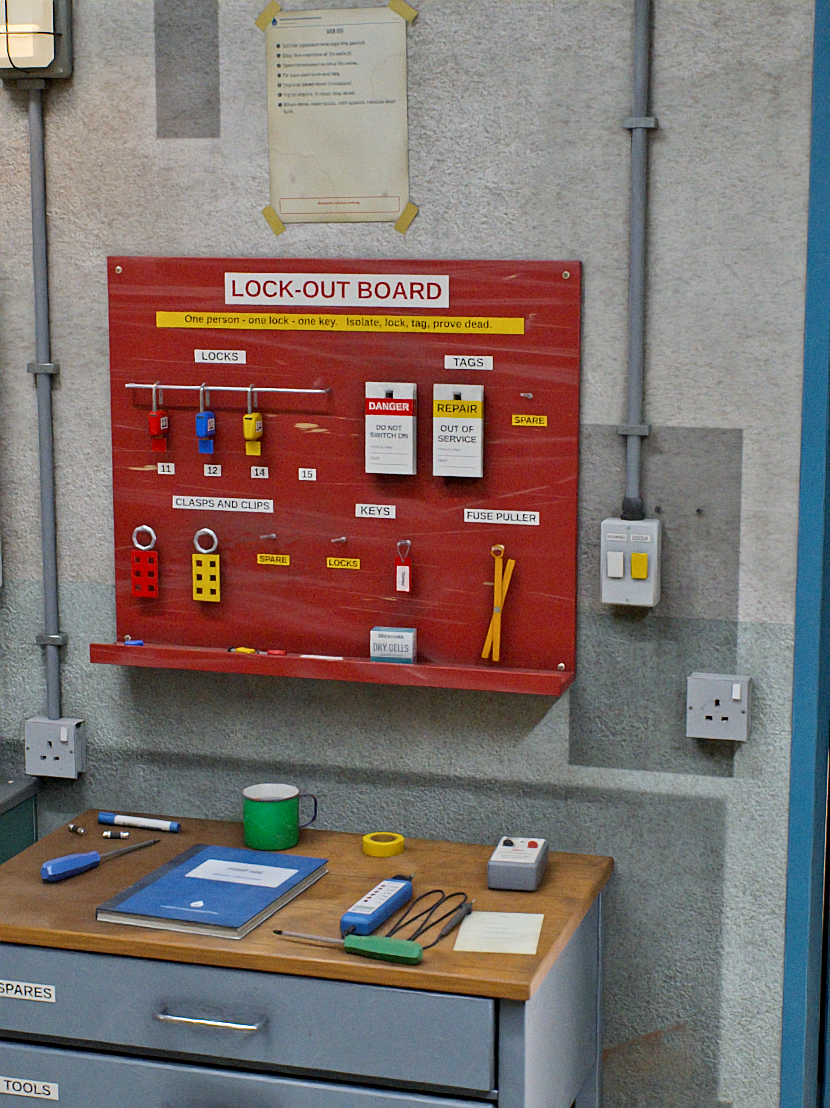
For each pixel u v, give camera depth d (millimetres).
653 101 2861
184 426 3128
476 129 2938
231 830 3180
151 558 3180
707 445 2918
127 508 3177
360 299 3014
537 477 2983
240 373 3087
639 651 2997
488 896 2883
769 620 2934
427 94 2950
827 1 2767
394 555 3065
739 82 2823
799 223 2831
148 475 3158
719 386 2900
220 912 2767
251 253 3066
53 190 3140
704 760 2996
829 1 2766
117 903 2802
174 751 3239
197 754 3228
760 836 2990
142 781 3264
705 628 2963
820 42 2778
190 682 3211
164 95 3064
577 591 3008
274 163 3031
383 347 3017
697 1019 3064
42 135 3120
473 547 3028
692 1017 3066
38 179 3123
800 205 2827
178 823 3166
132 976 2735
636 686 3007
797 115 2808
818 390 2855
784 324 2860
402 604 3074
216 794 3230
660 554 2955
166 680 3223
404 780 3136
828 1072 3229
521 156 2926
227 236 3072
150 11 3049
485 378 2980
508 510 3003
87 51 3087
